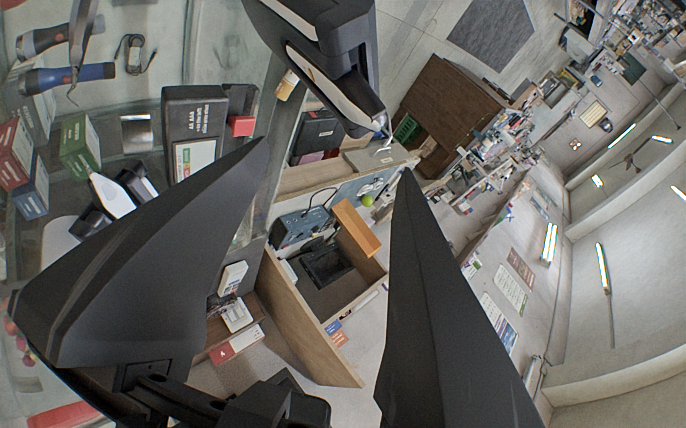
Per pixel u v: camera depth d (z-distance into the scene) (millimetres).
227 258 455
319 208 844
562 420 1126
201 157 197
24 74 134
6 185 156
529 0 1855
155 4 349
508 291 1858
